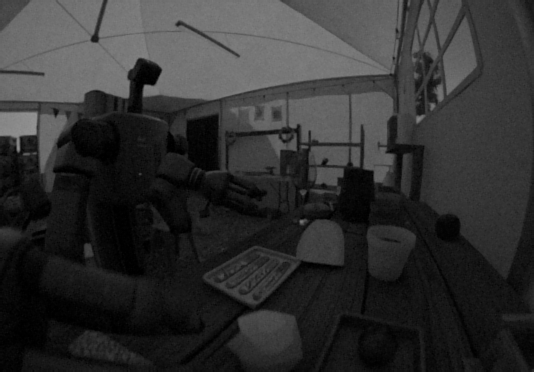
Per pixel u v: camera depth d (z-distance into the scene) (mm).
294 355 141
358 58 2239
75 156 328
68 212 301
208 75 3104
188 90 3678
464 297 207
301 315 233
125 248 678
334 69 2591
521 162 236
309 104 3095
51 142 2473
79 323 85
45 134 2334
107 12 1682
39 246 1203
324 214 661
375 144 2685
